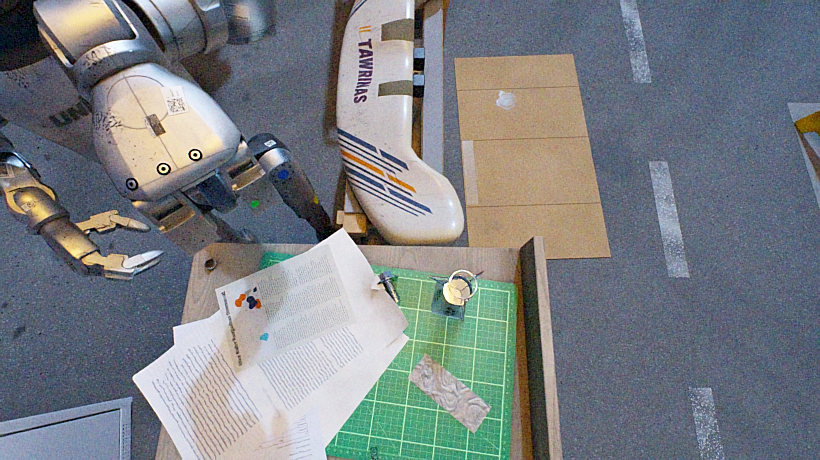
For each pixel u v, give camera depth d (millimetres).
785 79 1709
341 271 650
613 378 1358
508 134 1645
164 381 608
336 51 1791
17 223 1565
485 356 607
